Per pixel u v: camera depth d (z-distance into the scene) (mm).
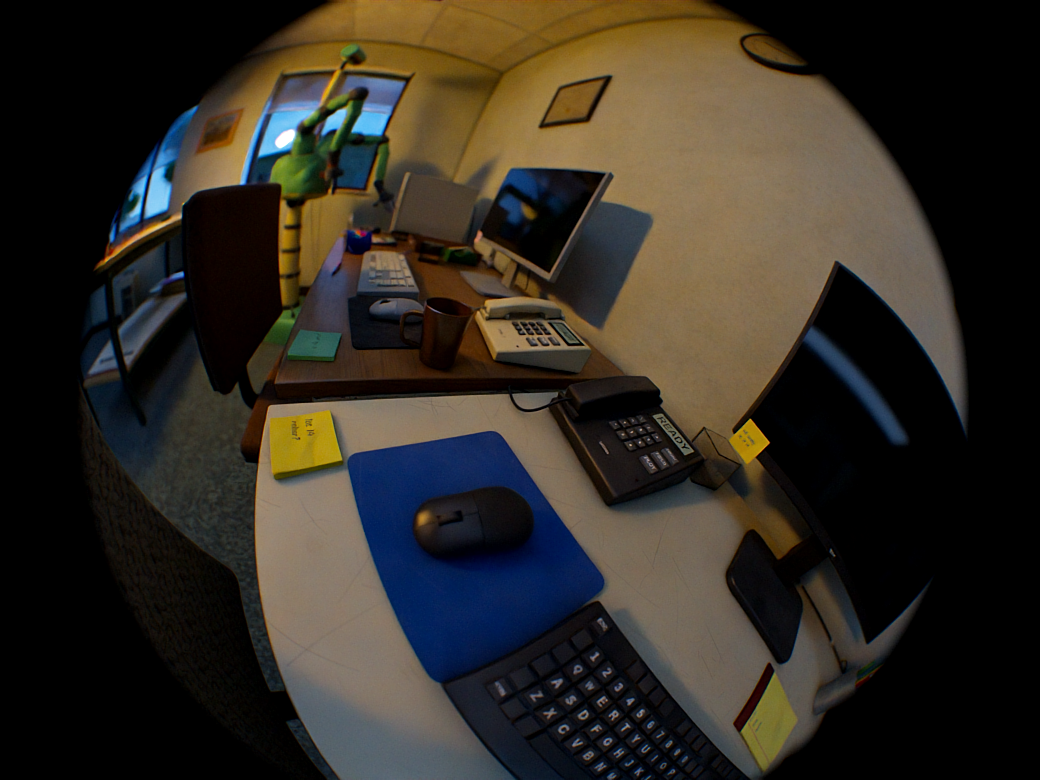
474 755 75
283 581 129
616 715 106
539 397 465
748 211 384
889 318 112
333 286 532
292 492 189
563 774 58
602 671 139
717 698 121
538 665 139
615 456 357
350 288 551
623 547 281
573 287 884
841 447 199
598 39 436
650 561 273
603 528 295
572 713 108
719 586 261
